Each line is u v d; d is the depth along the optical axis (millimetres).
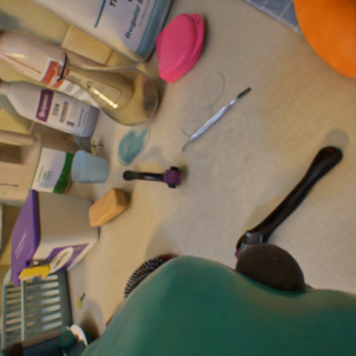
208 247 264
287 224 204
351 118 177
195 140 298
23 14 422
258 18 250
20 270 413
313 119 198
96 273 453
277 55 229
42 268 414
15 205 891
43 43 321
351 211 171
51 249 397
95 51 506
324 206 184
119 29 341
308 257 188
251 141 239
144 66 412
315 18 168
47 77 351
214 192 267
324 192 185
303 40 211
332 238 178
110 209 369
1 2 397
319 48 174
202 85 300
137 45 369
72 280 537
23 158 514
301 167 201
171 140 333
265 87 234
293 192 191
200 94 301
